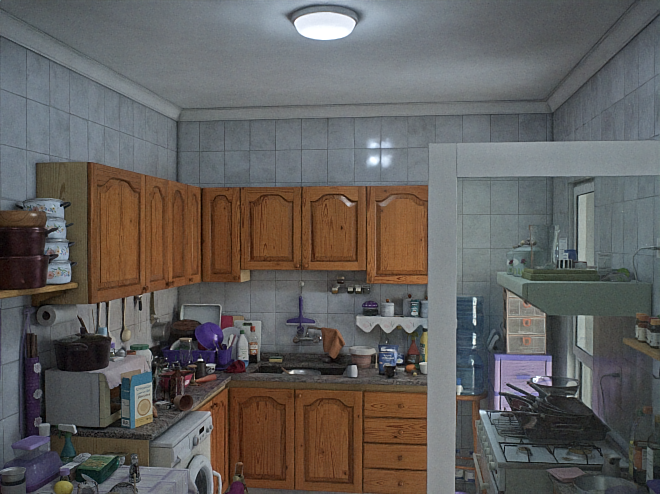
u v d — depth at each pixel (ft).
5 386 9.731
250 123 16.552
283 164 16.459
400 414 14.225
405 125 16.052
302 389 14.502
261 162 16.531
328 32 9.545
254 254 15.610
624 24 9.672
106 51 11.416
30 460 9.979
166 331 15.317
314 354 16.365
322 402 14.466
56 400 10.530
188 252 14.875
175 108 16.195
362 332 16.274
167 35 10.533
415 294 16.090
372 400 14.299
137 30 10.266
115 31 10.307
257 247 15.598
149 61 12.088
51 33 10.376
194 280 15.284
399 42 10.934
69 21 9.805
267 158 16.509
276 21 9.868
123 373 10.687
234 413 14.706
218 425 14.001
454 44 11.035
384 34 10.503
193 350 15.258
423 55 11.713
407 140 16.052
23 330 10.193
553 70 12.712
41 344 10.692
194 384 13.654
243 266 15.645
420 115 15.990
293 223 15.472
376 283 15.247
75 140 11.755
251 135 16.553
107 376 10.440
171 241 13.837
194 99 15.441
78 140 11.861
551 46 11.112
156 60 12.022
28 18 9.648
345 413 14.385
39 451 10.031
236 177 16.621
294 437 14.548
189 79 13.485
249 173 16.576
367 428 14.323
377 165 16.156
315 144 16.346
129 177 11.792
